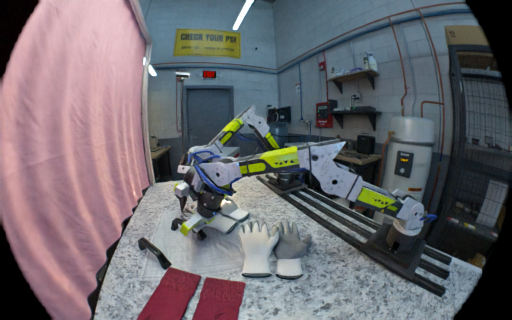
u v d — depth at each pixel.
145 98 0.743
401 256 0.195
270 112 3.099
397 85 1.045
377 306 0.125
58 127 0.140
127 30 0.388
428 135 0.617
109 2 0.172
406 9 0.529
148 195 0.687
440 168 0.673
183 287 0.223
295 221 0.508
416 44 0.652
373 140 1.332
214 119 3.131
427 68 0.643
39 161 0.080
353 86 1.619
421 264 0.147
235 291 0.231
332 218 0.492
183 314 0.158
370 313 0.117
